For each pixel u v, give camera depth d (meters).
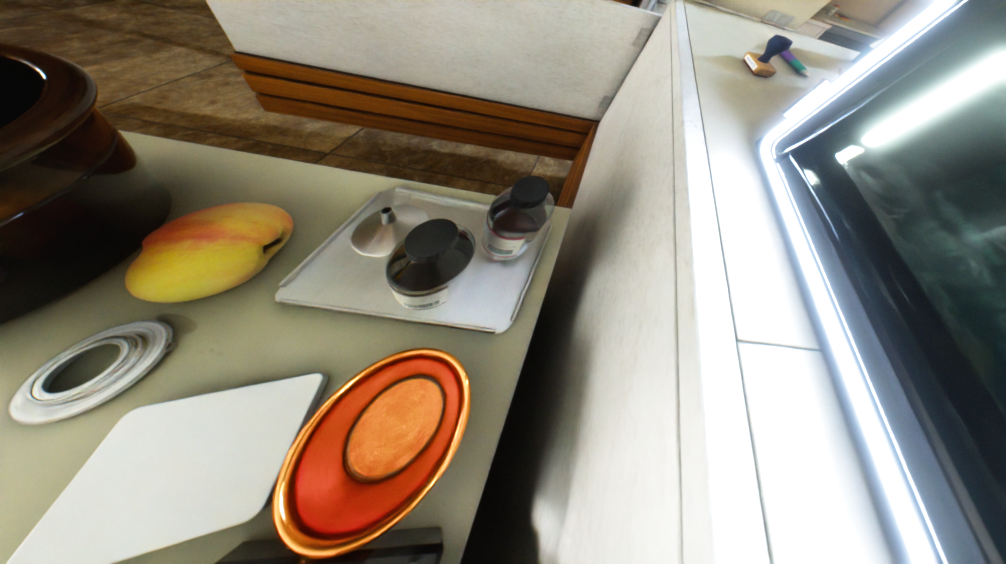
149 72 1.075
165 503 0.173
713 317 0.151
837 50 0.699
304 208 0.326
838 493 0.113
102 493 0.170
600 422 0.189
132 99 0.984
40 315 0.223
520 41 0.778
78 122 0.188
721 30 0.558
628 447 0.154
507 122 0.986
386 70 0.850
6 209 0.174
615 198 0.389
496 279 0.322
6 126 0.168
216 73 1.150
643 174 0.324
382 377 0.212
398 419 0.231
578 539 0.159
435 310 0.287
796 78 0.467
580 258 0.424
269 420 0.204
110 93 0.979
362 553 0.169
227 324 0.245
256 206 0.270
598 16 0.725
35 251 0.196
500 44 0.785
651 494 0.127
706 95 0.337
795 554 0.099
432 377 0.253
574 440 0.210
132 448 0.183
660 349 0.164
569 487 0.189
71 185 0.198
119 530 0.164
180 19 1.313
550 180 1.197
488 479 0.371
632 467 0.145
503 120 0.983
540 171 1.217
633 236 0.273
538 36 0.767
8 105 0.226
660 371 0.156
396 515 0.156
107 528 0.163
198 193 0.310
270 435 0.200
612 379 0.198
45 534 0.158
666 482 0.122
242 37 0.773
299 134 1.051
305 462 0.166
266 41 0.782
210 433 0.194
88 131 0.203
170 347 0.225
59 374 0.206
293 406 0.212
